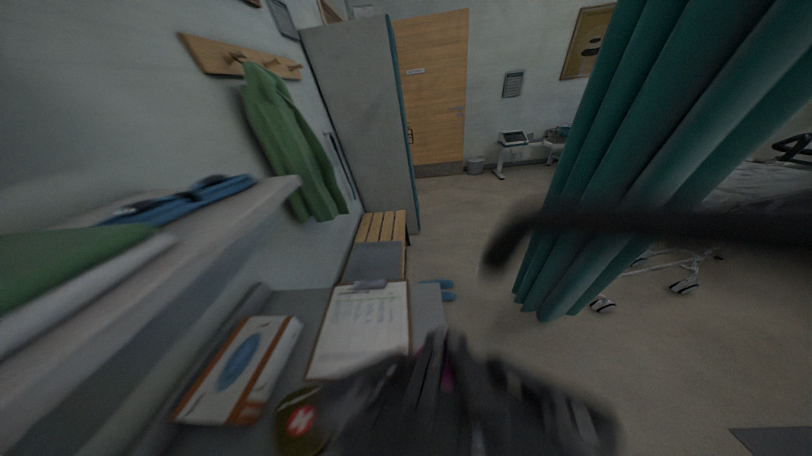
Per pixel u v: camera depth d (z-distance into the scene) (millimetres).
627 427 919
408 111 2944
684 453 841
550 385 108
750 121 434
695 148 421
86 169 370
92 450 341
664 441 873
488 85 2824
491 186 3077
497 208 2551
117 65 426
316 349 529
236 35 742
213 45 625
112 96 414
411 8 2334
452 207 2702
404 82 2706
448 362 160
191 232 249
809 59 361
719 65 409
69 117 359
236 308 618
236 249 641
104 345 146
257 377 437
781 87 391
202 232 245
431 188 3273
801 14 284
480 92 2883
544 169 3362
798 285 1343
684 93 429
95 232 195
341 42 1191
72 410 327
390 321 569
